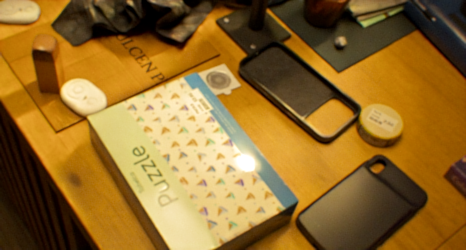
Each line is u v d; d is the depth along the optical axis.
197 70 0.734
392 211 0.618
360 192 0.629
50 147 0.639
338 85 0.745
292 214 0.596
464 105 0.748
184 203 0.558
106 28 0.757
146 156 0.587
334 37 0.796
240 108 0.704
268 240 0.599
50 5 0.778
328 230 0.595
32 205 1.094
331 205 0.614
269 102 0.715
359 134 0.695
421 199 0.637
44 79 0.660
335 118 0.711
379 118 0.691
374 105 0.703
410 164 0.680
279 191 0.578
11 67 0.698
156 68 0.723
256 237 0.584
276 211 0.564
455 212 0.645
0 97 0.675
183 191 0.566
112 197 0.610
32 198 1.038
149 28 0.766
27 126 0.653
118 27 0.744
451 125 0.724
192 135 0.609
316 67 0.761
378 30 0.815
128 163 0.579
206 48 0.755
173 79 0.721
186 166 0.584
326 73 0.756
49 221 0.998
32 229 1.354
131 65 0.722
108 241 0.579
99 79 0.702
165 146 0.597
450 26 0.787
